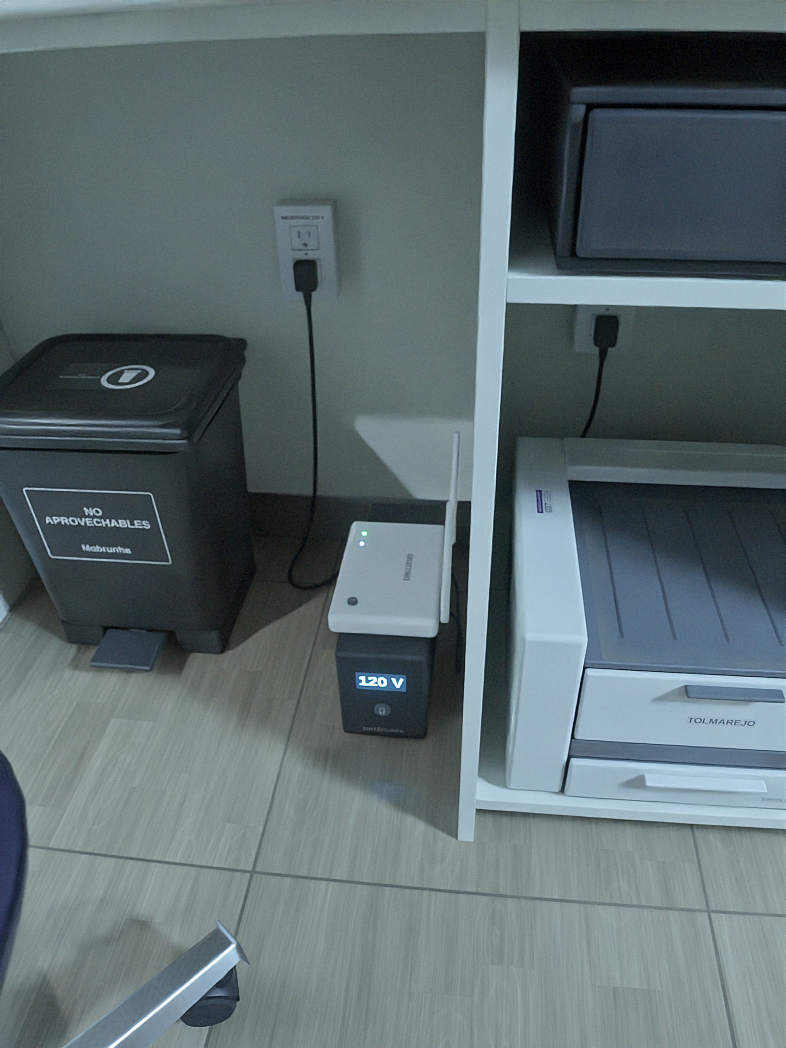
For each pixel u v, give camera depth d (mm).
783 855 765
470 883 757
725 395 1000
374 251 944
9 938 293
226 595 1002
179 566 918
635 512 810
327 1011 663
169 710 948
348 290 977
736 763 693
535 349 994
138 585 947
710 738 674
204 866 779
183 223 949
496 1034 644
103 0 357
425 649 829
